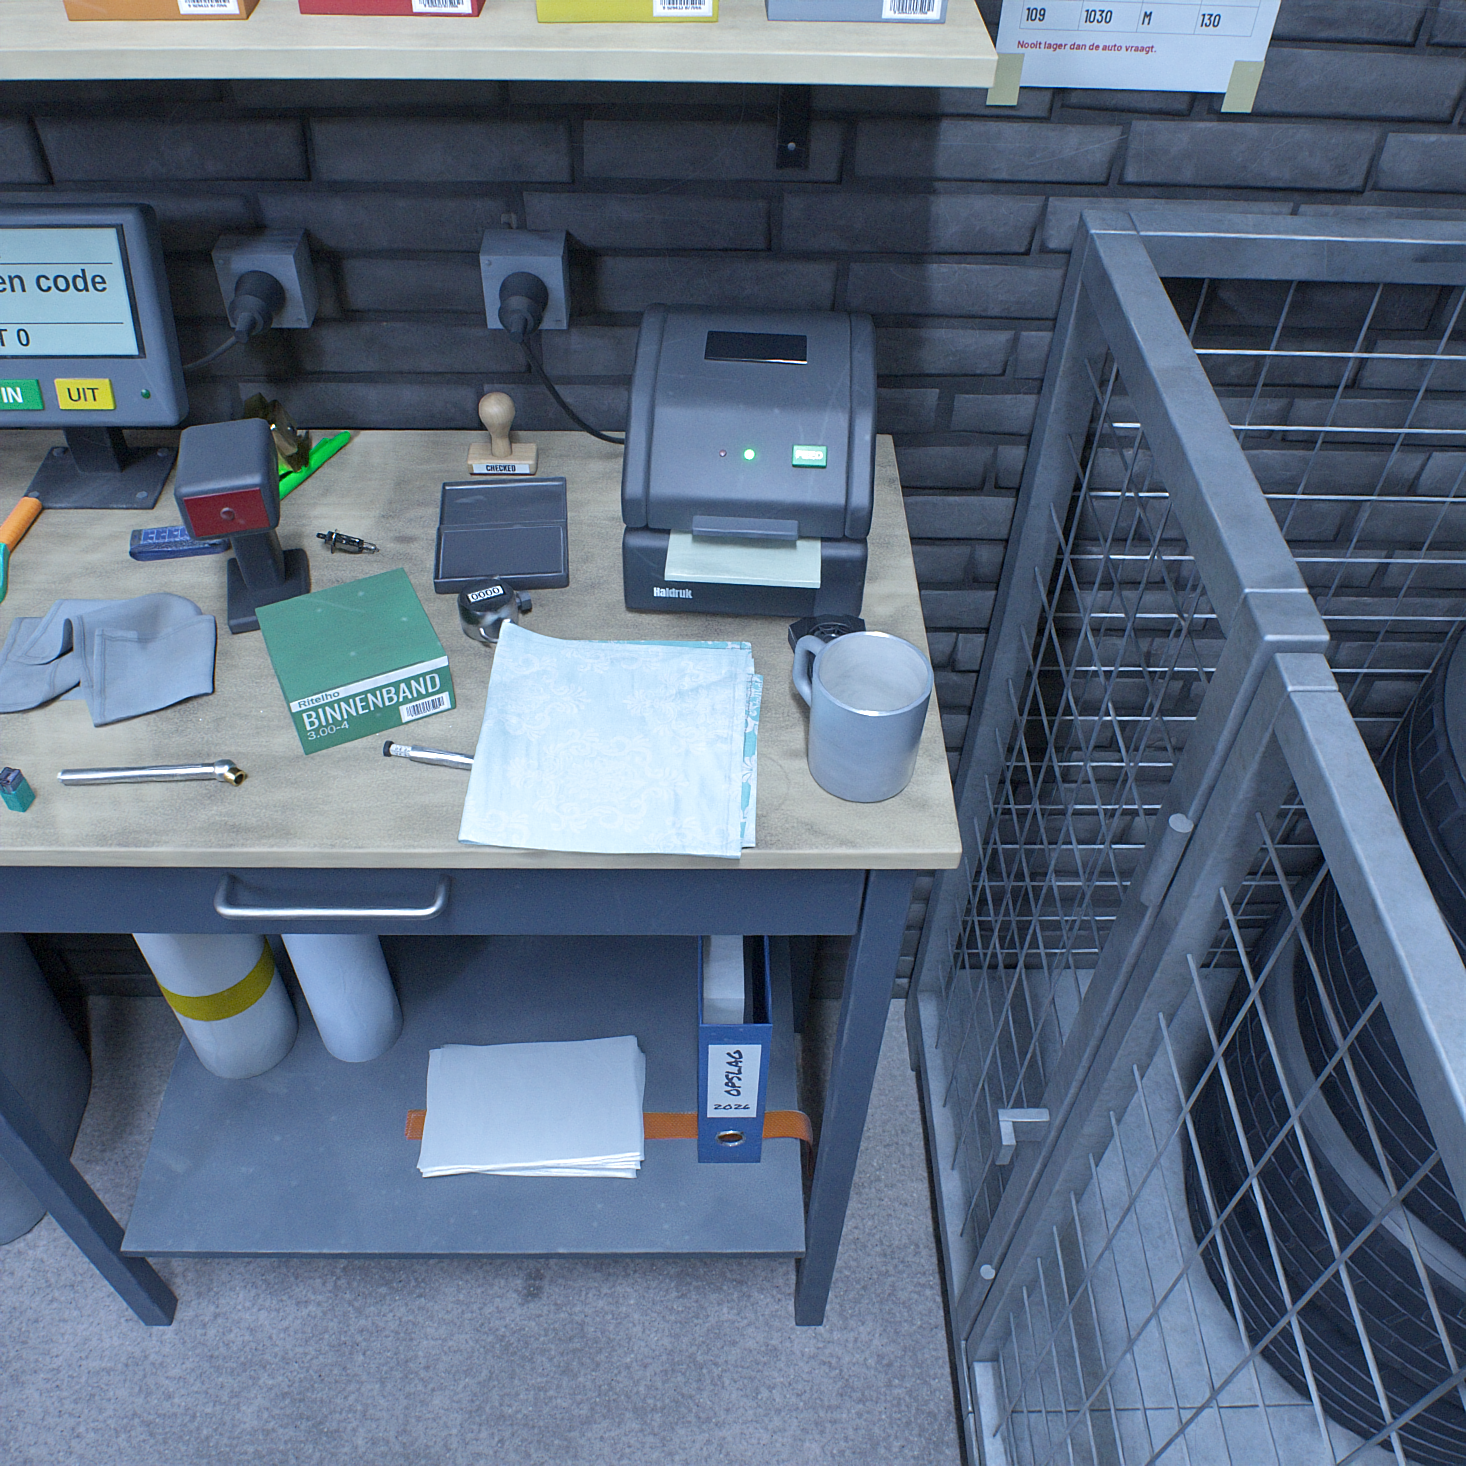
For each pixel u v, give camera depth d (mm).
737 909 1021
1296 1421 1508
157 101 1039
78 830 918
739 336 1058
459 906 1013
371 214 1110
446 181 1092
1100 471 1313
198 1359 1641
